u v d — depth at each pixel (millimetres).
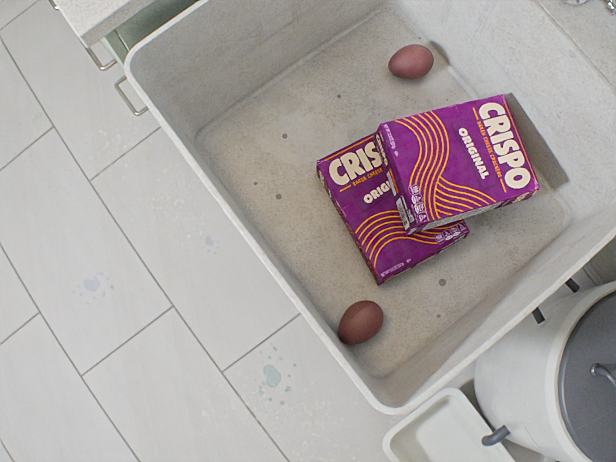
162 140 1696
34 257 1651
